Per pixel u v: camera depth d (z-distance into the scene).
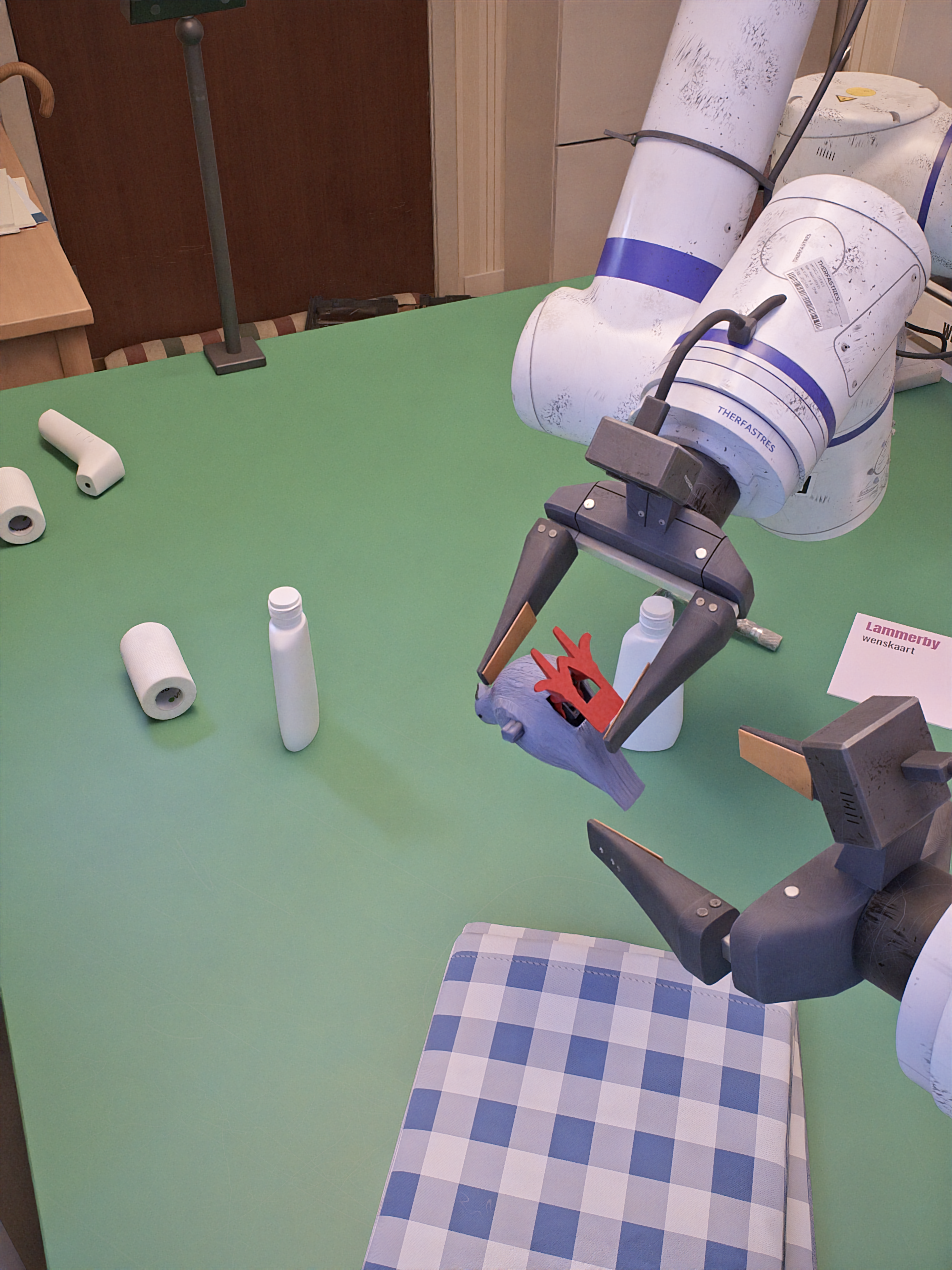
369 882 0.865
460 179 3.214
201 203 2.974
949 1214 0.685
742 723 0.986
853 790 0.436
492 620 1.087
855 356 0.646
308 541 1.180
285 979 0.804
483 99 3.114
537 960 0.756
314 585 1.127
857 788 0.435
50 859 0.882
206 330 3.167
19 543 1.175
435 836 0.897
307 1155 0.712
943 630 1.074
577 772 0.626
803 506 0.783
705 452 0.638
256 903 0.851
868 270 0.645
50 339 1.543
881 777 0.439
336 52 2.899
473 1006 0.732
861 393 0.689
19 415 1.368
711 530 0.622
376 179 3.120
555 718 0.612
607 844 0.535
